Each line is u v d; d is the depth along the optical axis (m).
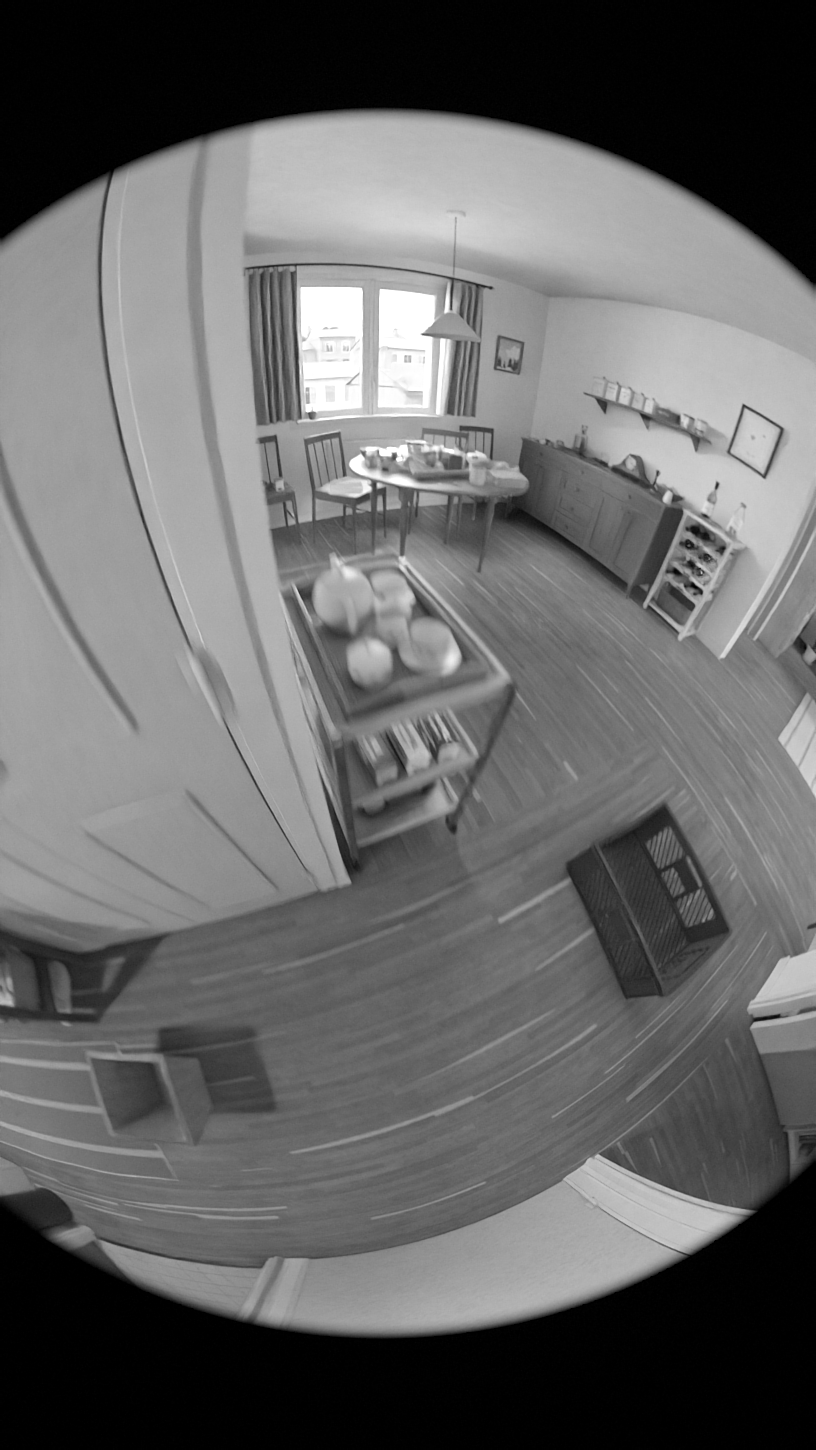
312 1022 0.925
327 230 0.792
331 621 0.813
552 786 1.468
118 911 0.772
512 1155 0.585
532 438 2.568
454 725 1.070
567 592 2.417
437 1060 0.849
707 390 1.163
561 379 2.249
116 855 0.571
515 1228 0.290
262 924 1.122
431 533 2.895
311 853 0.887
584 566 2.719
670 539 2.051
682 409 1.452
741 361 0.749
